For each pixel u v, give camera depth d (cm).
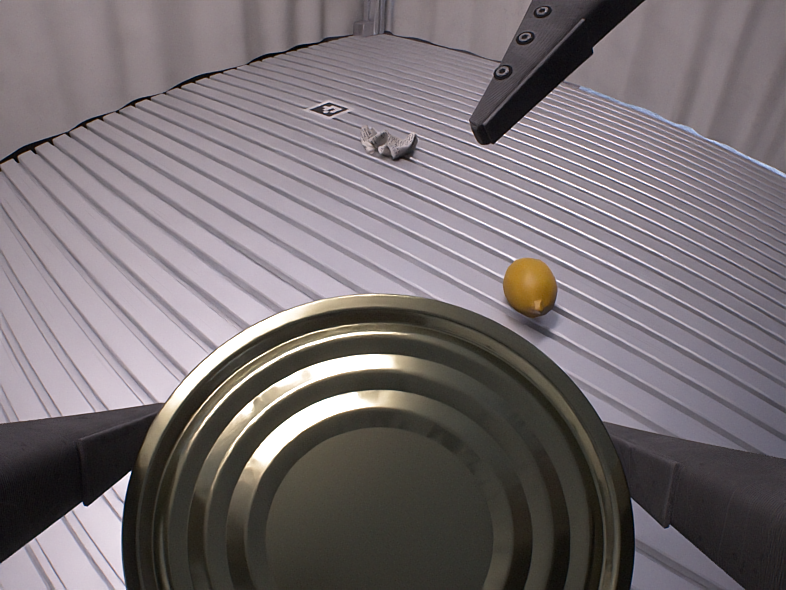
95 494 7.0
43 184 59.6
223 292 44.7
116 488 29.9
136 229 51.5
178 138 68.9
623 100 91.7
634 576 26.9
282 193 58.7
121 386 36.2
